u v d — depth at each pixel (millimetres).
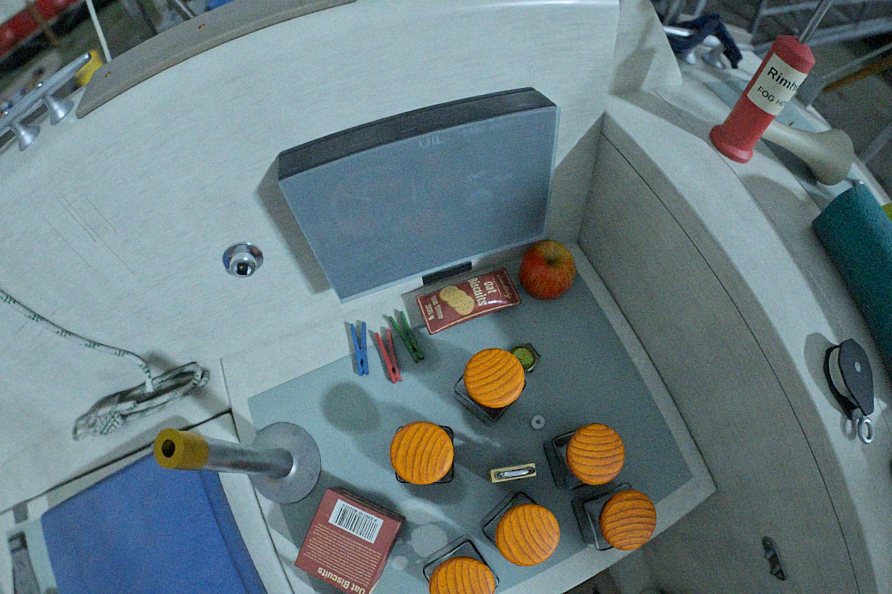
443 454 361
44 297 283
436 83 297
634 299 479
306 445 445
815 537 264
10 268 236
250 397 470
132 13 259
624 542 326
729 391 360
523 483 433
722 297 328
